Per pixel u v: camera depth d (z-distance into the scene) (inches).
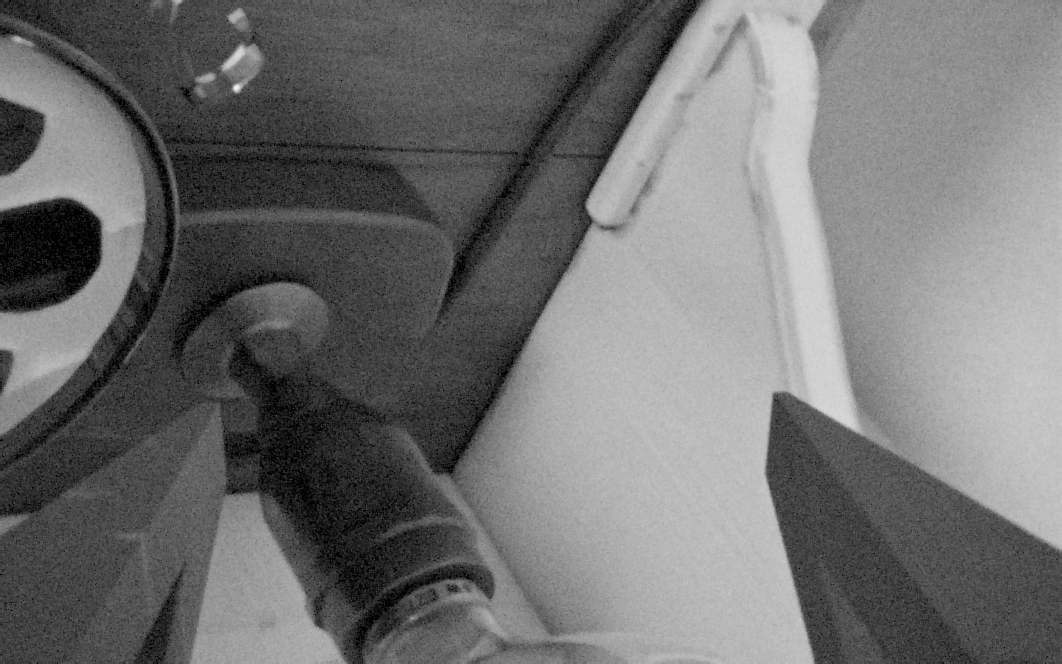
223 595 20.47
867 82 32.02
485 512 23.21
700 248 20.15
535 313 22.28
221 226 17.23
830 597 6.92
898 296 31.65
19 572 6.04
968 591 5.91
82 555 6.16
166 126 17.35
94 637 5.78
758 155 19.55
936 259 31.01
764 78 19.40
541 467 22.35
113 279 9.89
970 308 30.52
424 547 16.02
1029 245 29.60
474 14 18.29
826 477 6.85
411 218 18.58
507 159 20.05
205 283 17.66
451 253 19.19
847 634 6.82
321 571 16.14
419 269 19.08
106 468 6.81
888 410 31.90
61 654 5.55
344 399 17.33
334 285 18.60
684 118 20.28
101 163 9.29
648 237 20.78
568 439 21.95
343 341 19.29
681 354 20.43
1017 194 29.75
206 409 7.36
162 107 17.16
